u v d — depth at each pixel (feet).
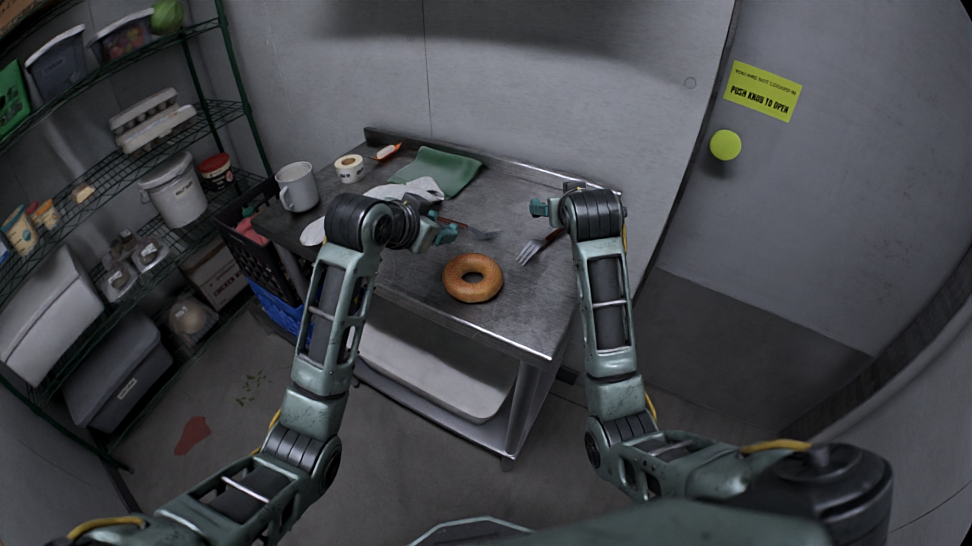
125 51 2.315
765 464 0.626
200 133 4.500
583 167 2.656
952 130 1.016
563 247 2.298
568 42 2.081
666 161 2.288
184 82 3.908
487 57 2.414
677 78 1.893
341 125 3.604
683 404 4.366
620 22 1.838
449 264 2.032
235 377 4.601
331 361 1.275
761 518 0.298
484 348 3.455
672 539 0.319
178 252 4.823
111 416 3.106
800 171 2.063
